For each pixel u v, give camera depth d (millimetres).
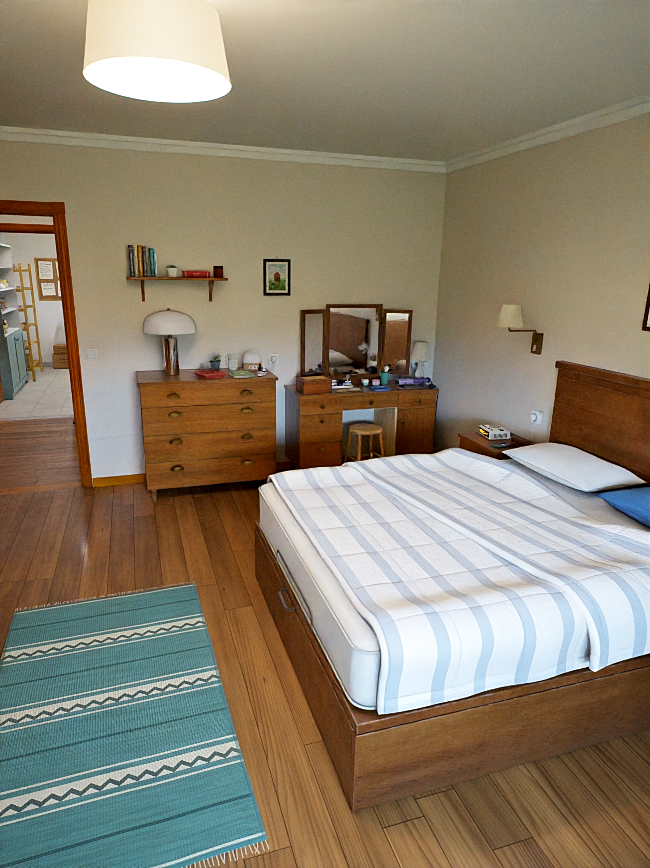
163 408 4109
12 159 3875
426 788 1937
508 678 1904
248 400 4283
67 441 5809
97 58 1493
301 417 4488
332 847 1762
